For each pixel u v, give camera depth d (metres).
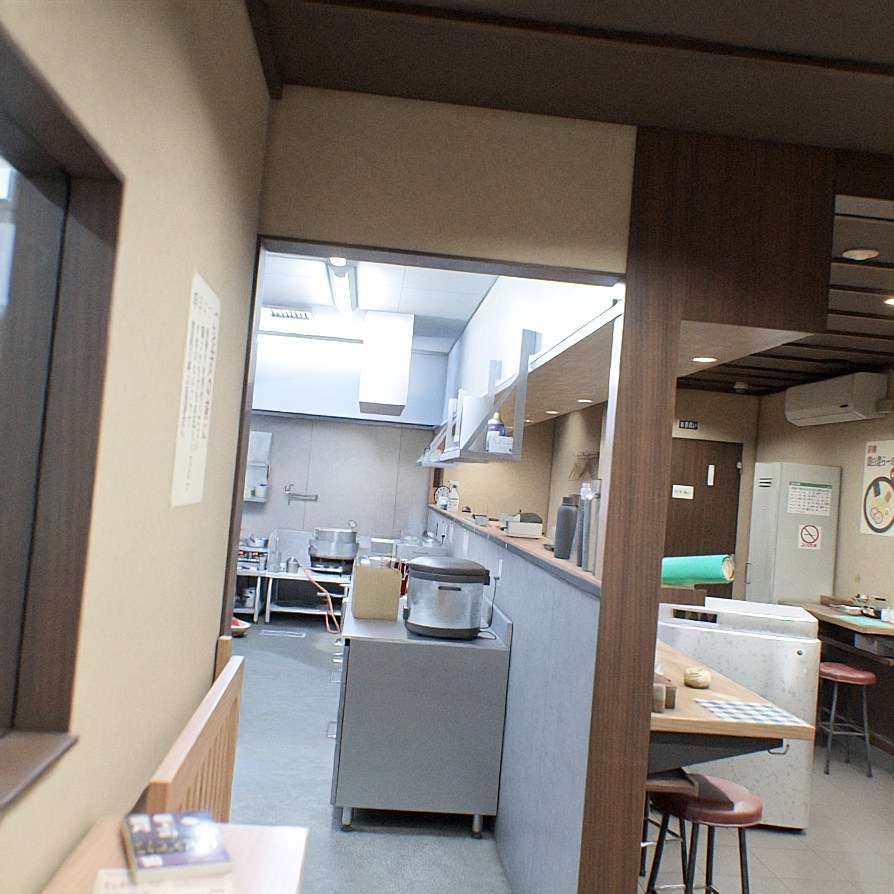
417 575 3.792
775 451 7.129
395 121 2.345
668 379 2.371
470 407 3.774
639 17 1.855
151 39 1.192
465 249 2.349
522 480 9.222
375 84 2.279
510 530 4.206
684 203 2.391
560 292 3.329
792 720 2.557
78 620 1.087
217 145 1.691
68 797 1.125
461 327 7.006
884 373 5.695
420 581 3.779
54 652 1.083
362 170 2.333
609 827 2.319
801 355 5.648
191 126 1.466
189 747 1.480
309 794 4.034
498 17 1.896
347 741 3.631
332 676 3.971
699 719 2.485
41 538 1.086
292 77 2.280
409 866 3.372
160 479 1.470
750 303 2.397
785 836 4.021
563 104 2.301
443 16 1.886
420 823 3.805
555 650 2.886
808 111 2.221
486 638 3.839
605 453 2.470
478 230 2.354
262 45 2.025
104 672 1.238
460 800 3.661
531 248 2.364
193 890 1.048
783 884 3.501
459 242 2.349
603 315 2.602
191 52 1.420
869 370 5.817
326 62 2.180
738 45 1.933
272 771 4.297
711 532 7.427
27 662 1.080
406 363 6.612
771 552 6.055
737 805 2.638
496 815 3.691
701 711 2.576
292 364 8.310
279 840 1.212
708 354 2.949
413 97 2.337
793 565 6.044
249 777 4.187
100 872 1.073
